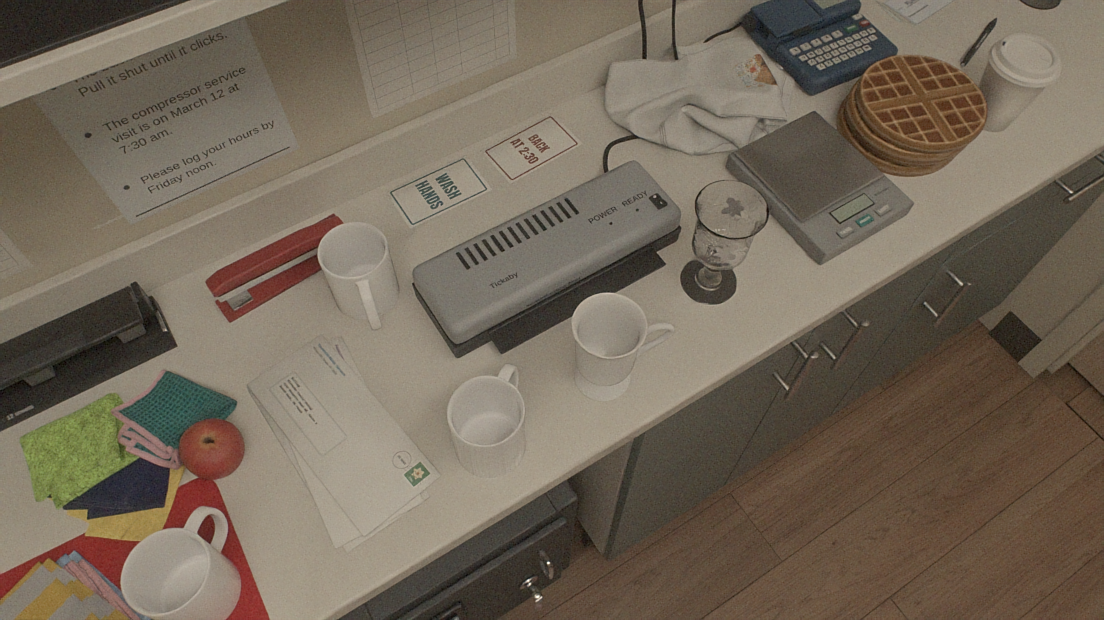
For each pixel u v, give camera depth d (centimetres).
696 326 102.5
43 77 49.0
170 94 86.5
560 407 96.5
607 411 96.4
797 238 108.3
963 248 130.9
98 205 92.0
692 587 174.0
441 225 109.8
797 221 107.2
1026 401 197.5
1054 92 124.5
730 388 115.5
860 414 195.1
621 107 120.0
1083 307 178.8
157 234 98.6
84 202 90.7
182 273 104.5
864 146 115.5
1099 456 190.5
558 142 117.5
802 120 115.7
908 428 193.4
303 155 103.5
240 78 89.8
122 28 50.0
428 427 95.0
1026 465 189.2
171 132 90.0
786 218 108.3
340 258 101.6
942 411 195.8
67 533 88.1
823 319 105.1
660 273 106.4
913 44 129.4
